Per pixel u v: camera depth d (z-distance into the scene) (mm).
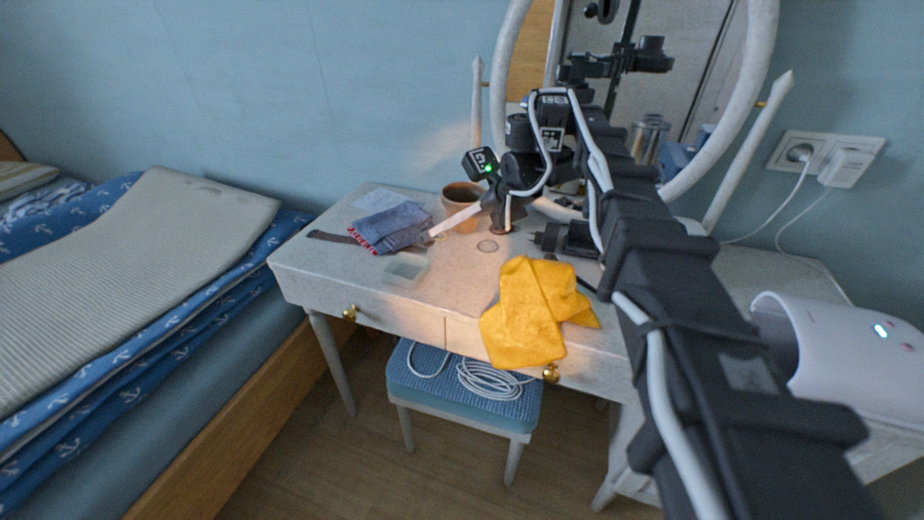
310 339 1073
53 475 640
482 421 832
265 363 932
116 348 775
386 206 953
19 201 1304
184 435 761
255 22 911
